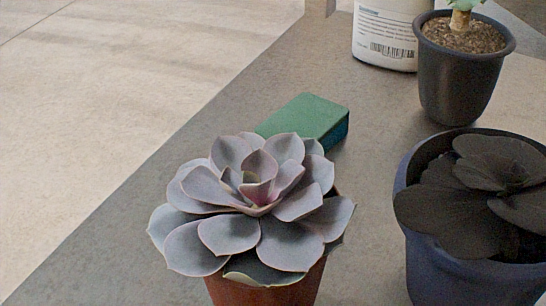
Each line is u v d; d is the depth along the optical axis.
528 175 0.360
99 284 0.468
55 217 0.907
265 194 0.381
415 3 0.664
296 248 0.356
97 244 0.504
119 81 1.242
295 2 1.551
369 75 0.725
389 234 0.508
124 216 0.533
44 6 1.616
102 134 1.086
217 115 0.661
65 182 0.976
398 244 0.498
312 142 0.432
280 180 0.396
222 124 0.647
